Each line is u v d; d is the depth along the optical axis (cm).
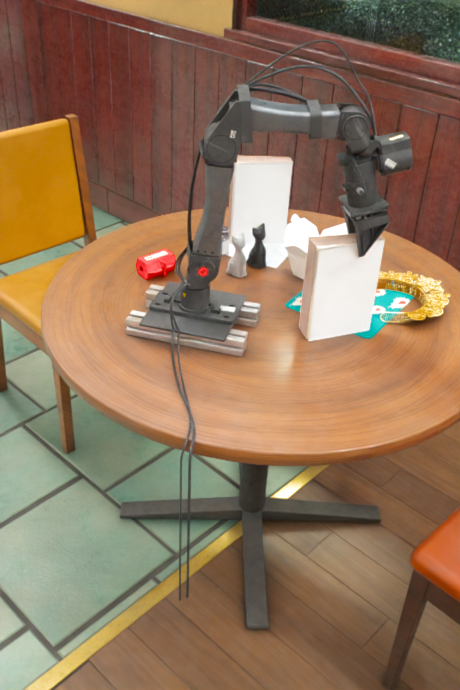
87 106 361.2
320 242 150.0
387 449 135.6
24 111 402.9
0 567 198.3
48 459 233.0
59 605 189.4
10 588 192.9
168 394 143.6
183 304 158.1
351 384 148.8
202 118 308.5
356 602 194.0
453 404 144.9
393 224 261.9
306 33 260.1
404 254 197.3
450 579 144.5
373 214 145.4
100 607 189.4
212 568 201.0
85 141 373.8
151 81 321.7
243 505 211.4
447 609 149.9
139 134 341.5
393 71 238.2
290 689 173.3
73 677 173.4
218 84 294.8
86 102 360.5
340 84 253.9
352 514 216.0
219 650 180.8
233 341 153.3
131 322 157.8
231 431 135.4
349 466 236.3
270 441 133.7
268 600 193.3
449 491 229.0
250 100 131.9
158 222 206.9
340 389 147.3
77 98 364.3
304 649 182.1
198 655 179.5
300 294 177.1
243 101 131.9
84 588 193.9
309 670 177.5
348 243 150.0
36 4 358.4
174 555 204.6
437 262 194.3
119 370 149.3
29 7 362.9
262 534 206.1
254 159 187.2
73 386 146.4
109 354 153.7
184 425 136.3
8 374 268.1
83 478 227.0
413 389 148.3
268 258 192.0
